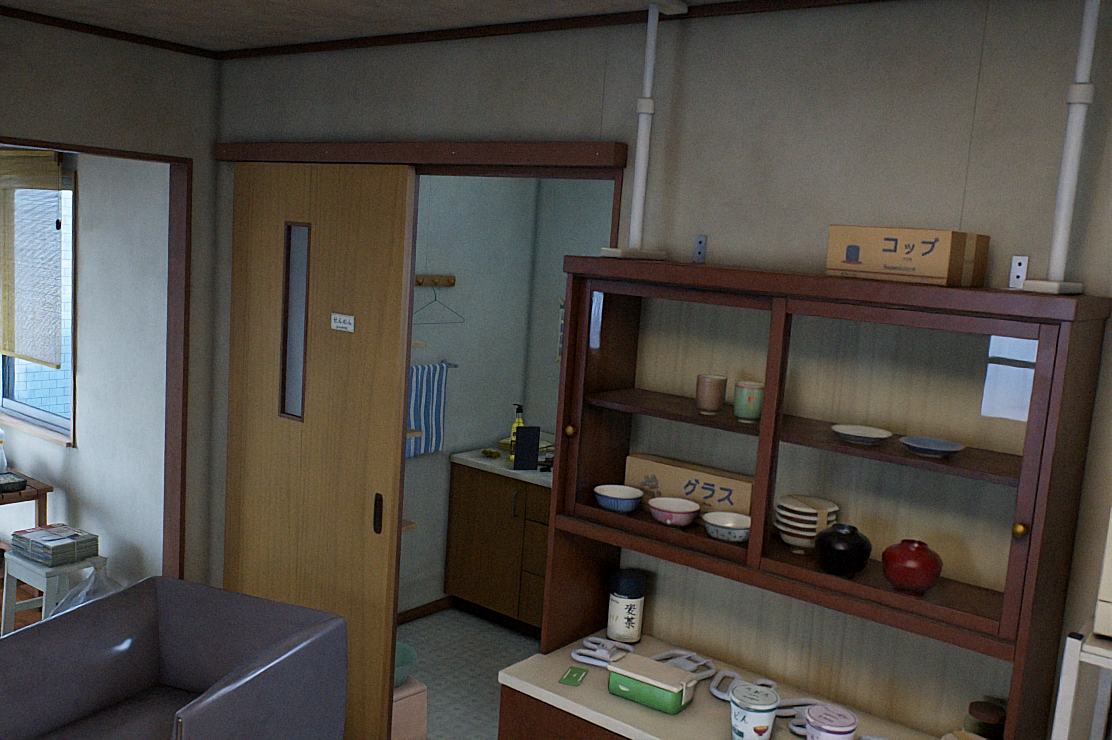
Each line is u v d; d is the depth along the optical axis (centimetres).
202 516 375.8
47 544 403.0
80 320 429.0
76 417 436.5
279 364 337.9
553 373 503.7
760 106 229.1
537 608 451.4
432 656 435.7
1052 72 191.5
